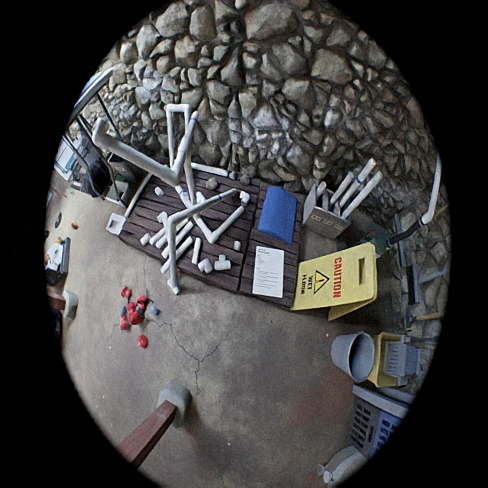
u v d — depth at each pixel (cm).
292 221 109.2
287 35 51.4
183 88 80.7
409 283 78.6
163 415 54.5
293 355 90.3
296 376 85.8
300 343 92.9
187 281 102.6
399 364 61.2
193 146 123.4
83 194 125.3
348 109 64.7
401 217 105.5
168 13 41.9
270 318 97.7
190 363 85.6
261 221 106.4
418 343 62.7
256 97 80.1
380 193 101.0
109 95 83.6
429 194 67.4
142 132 113.9
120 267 101.8
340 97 63.8
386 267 113.0
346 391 80.9
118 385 73.1
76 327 79.8
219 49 60.8
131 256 105.5
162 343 87.9
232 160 120.8
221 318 96.3
